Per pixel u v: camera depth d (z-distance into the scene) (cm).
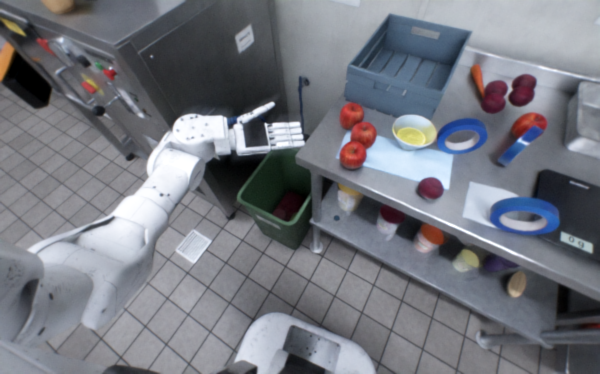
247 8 105.0
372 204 123.8
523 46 88.4
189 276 149.2
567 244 58.6
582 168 71.2
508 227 61.2
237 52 110.3
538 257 59.2
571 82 84.7
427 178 66.3
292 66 148.4
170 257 155.7
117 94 98.0
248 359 95.0
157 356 129.0
